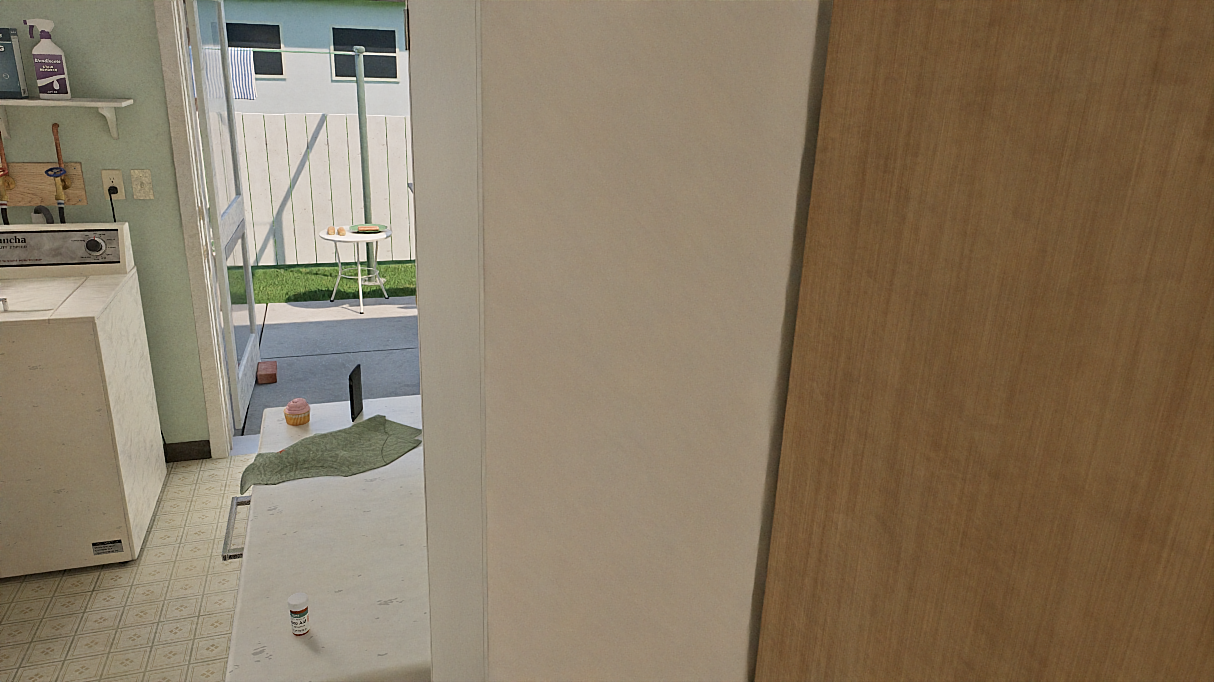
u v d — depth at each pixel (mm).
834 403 603
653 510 684
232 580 2835
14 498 2692
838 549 613
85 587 2769
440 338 844
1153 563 381
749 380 673
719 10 568
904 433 534
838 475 606
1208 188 345
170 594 2752
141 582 2806
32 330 2554
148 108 3160
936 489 511
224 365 3736
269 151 6411
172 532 3096
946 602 510
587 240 590
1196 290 353
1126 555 393
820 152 595
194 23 3334
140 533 2959
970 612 492
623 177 584
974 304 470
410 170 6788
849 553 601
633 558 693
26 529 2735
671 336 637
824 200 595
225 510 3254
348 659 1261
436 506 999
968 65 460
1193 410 358
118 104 2953
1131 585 392
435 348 893
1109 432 396
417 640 1308
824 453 620
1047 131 416
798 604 671
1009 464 455
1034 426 437
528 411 619
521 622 678
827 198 592
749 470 702
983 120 453
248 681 1210
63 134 3100
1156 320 370
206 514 3221
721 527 712
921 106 497
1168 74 356
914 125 504
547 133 557
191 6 3313
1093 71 389
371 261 6393
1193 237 352
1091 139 393
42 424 2648
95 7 3007
